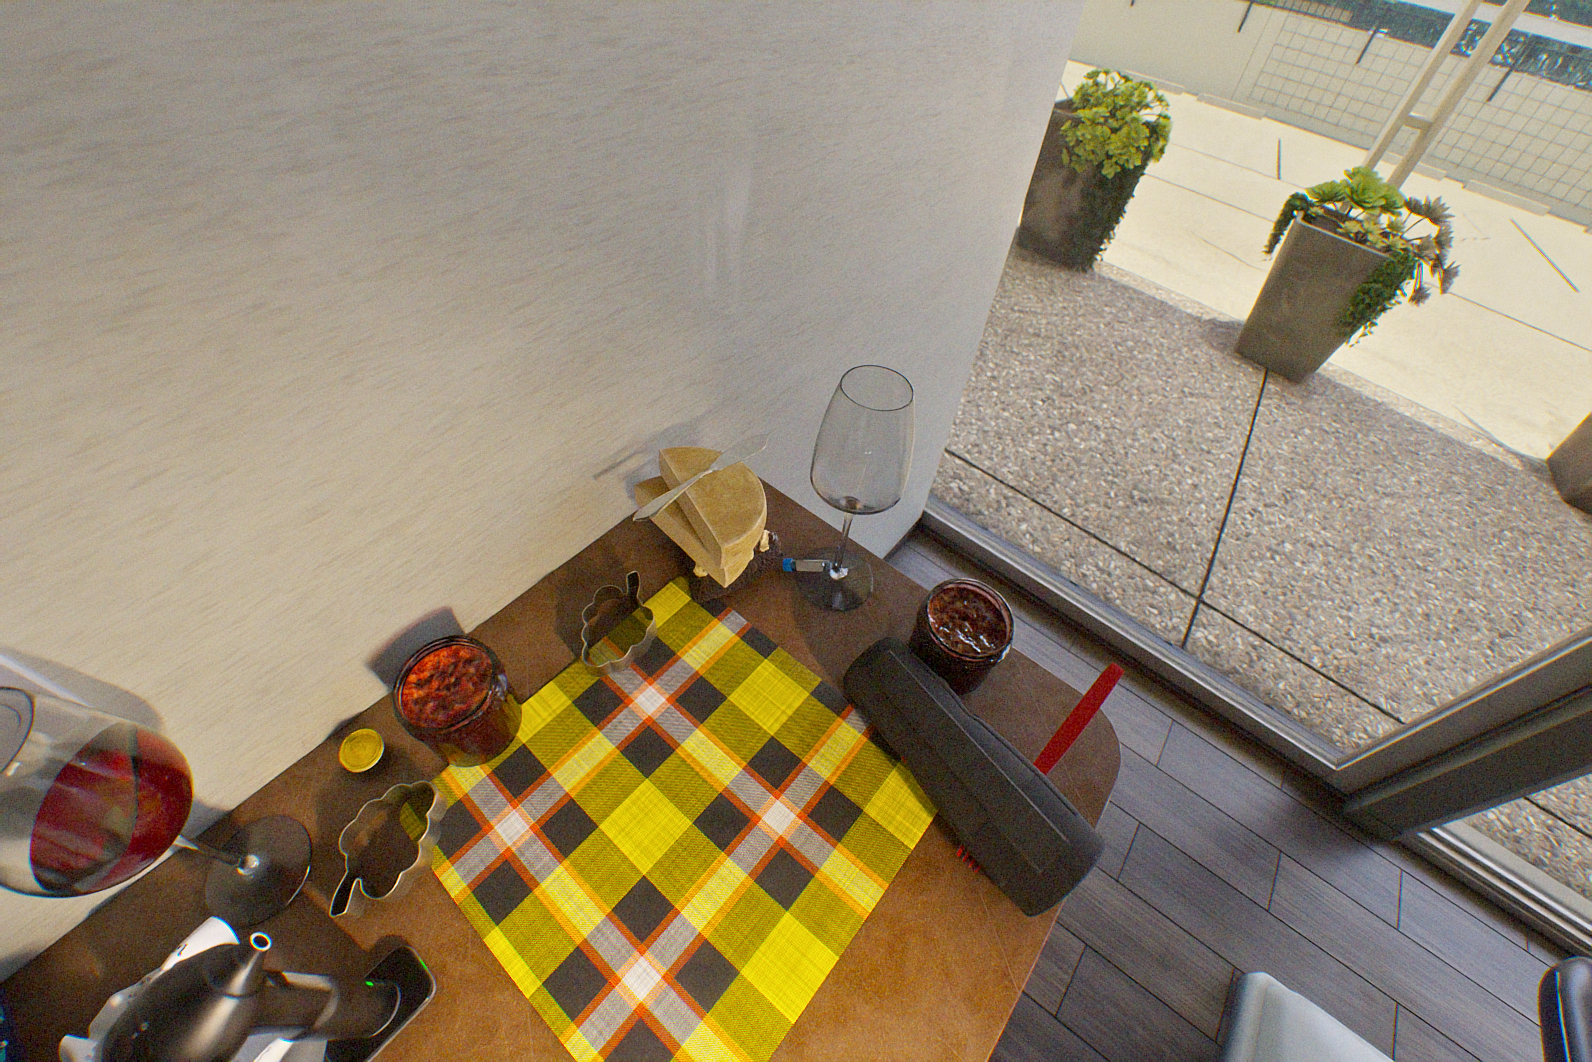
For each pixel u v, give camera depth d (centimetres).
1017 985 37.5
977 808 40.6
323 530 36.6
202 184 23.4
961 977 37.7
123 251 22.3
